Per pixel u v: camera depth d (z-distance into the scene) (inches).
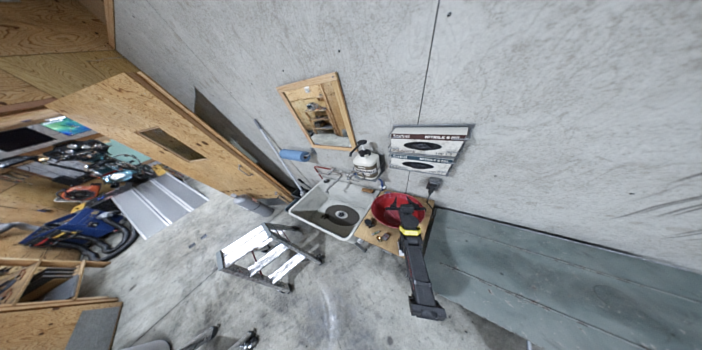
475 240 27.25
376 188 45.46
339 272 55.12
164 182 136.32
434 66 15.40
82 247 95.51
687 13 8.48
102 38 44.31
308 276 56.35
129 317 58.68
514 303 20.16
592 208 20.42
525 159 19.01
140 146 52.16
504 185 23.73
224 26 22.49
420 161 24.15
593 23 9.91
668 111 11.42
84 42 42.47
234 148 53.44
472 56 13.61
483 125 17.92
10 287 57.69
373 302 46.22
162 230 98.90
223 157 55.01
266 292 55.11
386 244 30.38
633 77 10.89
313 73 22.37
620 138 13.74
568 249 23.40
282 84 27.06
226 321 50.62
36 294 63.81
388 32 14.82
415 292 16.74
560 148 16.41
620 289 19.15
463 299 21.52
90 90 35.54
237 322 49.73
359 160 29.10
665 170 14.16
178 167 62.45
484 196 27.74
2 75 36.15
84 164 174.62
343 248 62.09
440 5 12.06
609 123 13.27
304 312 47.97
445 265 25.13
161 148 52.48
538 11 10.41
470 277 23.29
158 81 52.27
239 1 18.61
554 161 17.73
